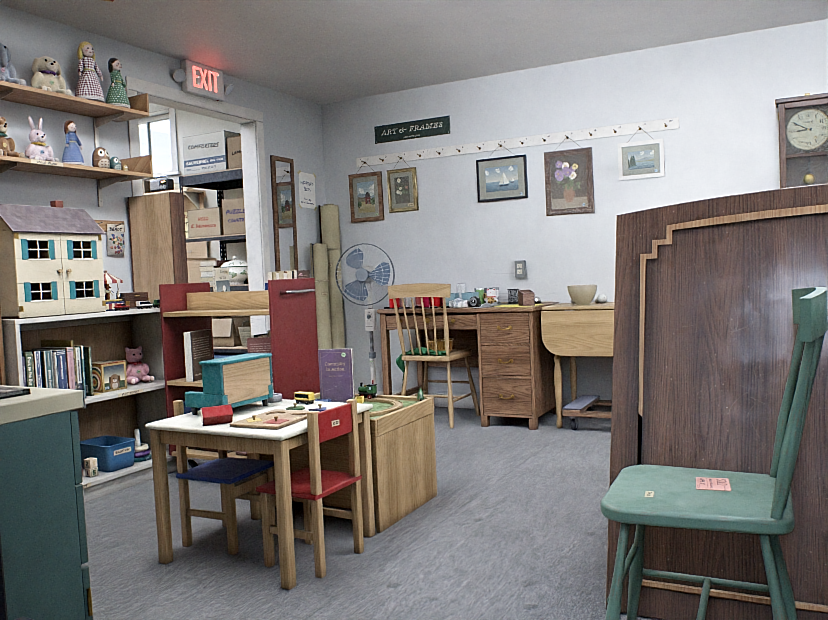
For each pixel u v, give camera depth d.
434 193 5.234
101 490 3.393
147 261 3.911
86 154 3.751
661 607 1.997
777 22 4.079
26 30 3.457
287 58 4.399
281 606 2.185
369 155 5.458
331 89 5.182
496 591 2.227
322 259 5.334
